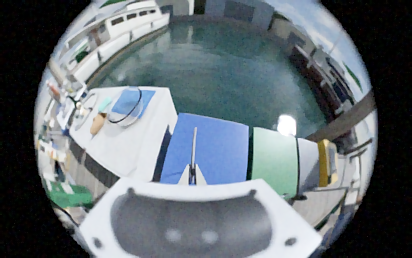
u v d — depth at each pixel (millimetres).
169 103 553
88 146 297
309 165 472
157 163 521
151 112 415
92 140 317
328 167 400
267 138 539
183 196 52
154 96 455
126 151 330
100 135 337
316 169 455
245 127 557
